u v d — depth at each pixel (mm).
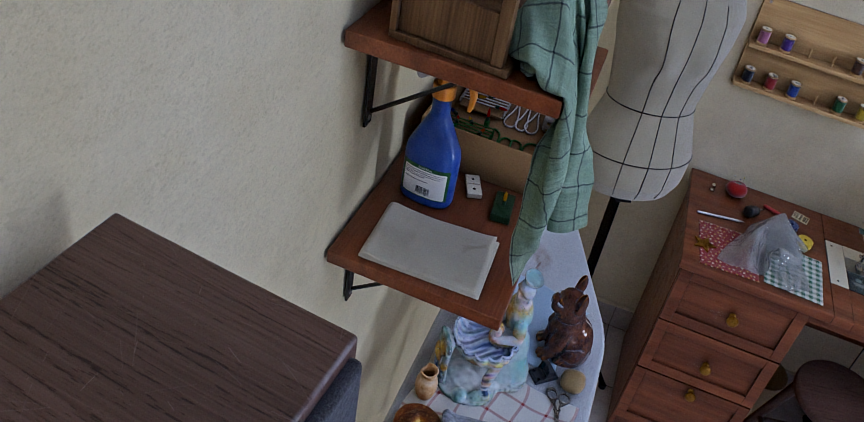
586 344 1422
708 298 2014
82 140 438
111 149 468
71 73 411
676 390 2227
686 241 2020
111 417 320
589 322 1429
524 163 1086
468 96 1294
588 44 752
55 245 444
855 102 2054
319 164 841
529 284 1267
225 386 343
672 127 1935
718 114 2243
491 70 740
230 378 347
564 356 1433
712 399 2184
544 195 803
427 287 929
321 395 357
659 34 1751
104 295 374
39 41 379
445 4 733
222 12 543
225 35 558
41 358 337
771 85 2080
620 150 1960
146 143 504
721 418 2219
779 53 2020
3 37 355
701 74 1808
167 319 369
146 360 347
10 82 369
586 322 1418
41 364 335
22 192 402
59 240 446
